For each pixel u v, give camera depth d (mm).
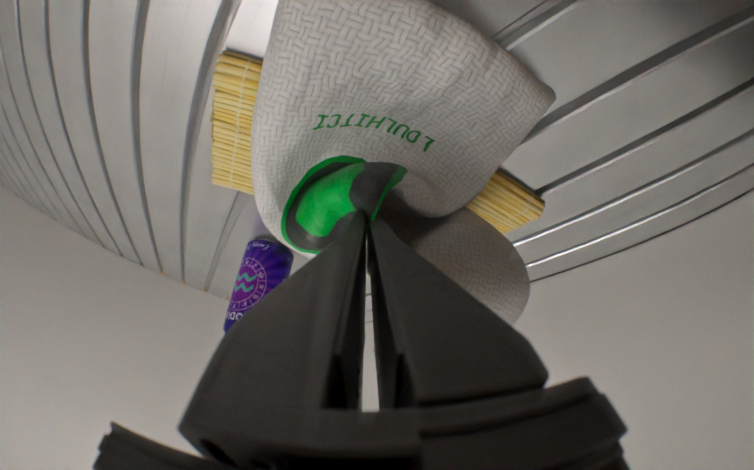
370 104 104
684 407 119
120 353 374
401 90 96
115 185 213
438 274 57
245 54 111
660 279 194
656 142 118
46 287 275
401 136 127
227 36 100
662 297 187
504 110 97
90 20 59
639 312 205
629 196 171
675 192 149
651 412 148
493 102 94
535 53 99
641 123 112
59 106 107
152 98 127
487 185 175
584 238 233
